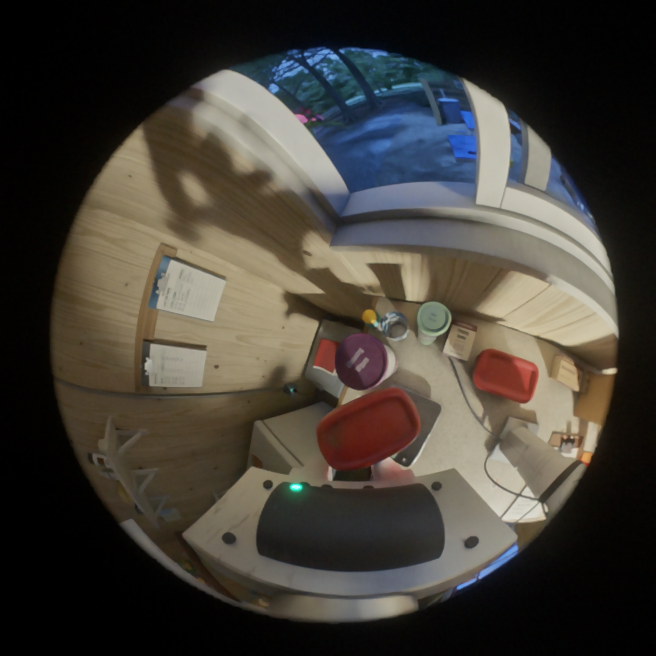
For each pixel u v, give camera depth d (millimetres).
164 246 354
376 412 95
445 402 317
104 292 182
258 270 648
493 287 177
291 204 183
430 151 1217
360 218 202
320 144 3680
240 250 432
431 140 1199
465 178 957
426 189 136
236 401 865
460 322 299
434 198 130
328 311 1369
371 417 94
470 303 266
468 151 802
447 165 1078
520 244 82
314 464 96
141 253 287
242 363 853
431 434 317
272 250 379
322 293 732
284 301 996
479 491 187
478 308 266
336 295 679
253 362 919
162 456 432
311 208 184
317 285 614
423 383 359
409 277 290
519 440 145
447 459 274
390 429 88
